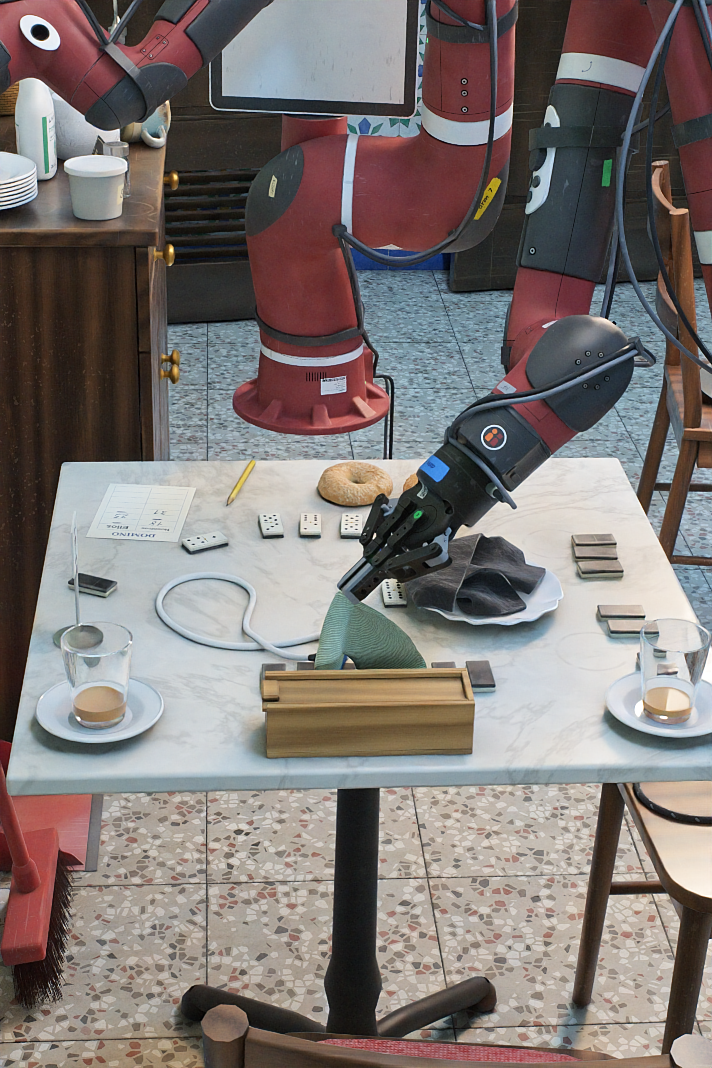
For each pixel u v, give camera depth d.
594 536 2.078
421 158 2.141
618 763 1.674
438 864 2.756
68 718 1.710
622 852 2.795
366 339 2.373
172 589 1.958
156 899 2.665
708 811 2.112
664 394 3.454
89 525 2.094
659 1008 2.476
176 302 4.852
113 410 2.726
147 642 1.854
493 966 2.547
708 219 1.660
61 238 2.592
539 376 1.671
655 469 3.524
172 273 4.815
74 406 2.719
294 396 2.359
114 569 1.997
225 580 1.980
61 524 2.095
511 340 1.806
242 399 2.411
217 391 4.464
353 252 5.324
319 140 2.189
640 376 4.622
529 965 2.550
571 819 2.870
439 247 2.165
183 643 1.854
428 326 4.923
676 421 3.292
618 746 1.699
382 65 2.203
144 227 2.605
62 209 2.677
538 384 1.669
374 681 1.698
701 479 4.057
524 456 1.661
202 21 1.913
